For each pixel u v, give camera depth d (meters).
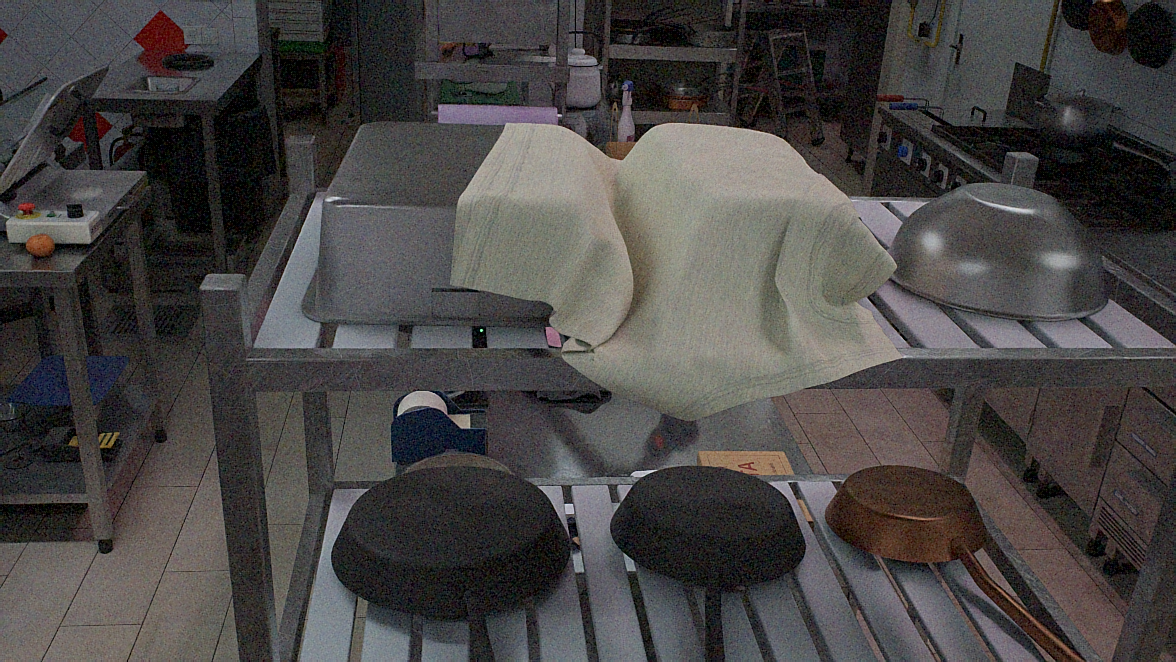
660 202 1.023
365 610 2.760
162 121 4.380
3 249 2.644
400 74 5.681
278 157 5.770
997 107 5.045
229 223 4.961
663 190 1.022
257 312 0.905
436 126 1.106
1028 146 3.746
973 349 0.904
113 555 2.911
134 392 3.345
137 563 2.885
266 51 5.403
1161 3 3.851
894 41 6.050
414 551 1.149
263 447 3.465
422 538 1.175
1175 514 0.992
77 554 2.907
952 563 1.297
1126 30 3.929
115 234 2.847
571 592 1.209
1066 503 3.406
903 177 4.349
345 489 1.376
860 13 6.808
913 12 5.894
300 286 0.955
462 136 1.074
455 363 0.839
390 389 0.843
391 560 1.137
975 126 4.180
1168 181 3.332
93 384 3.165
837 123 8.238
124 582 2.810
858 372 0.883
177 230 5.044
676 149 1.052
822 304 0.942
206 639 2.629
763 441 1.906
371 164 0.965
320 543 1.397
